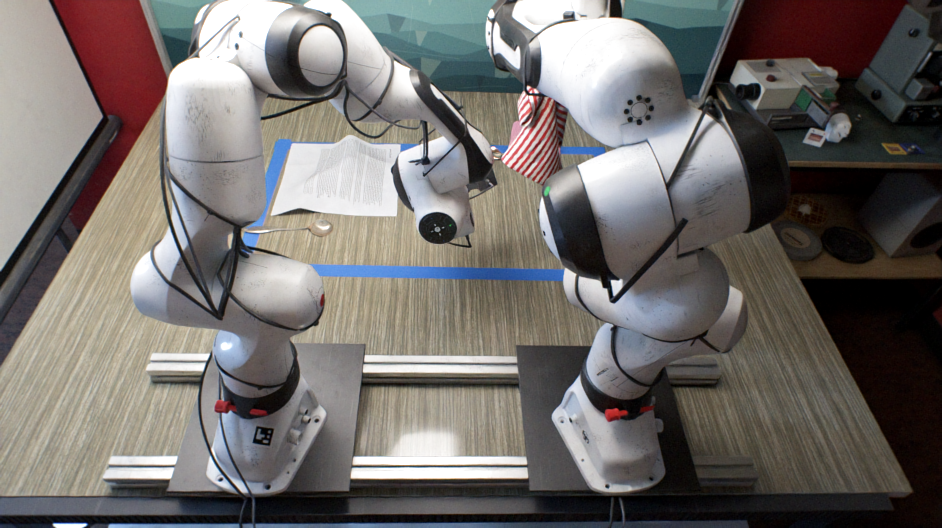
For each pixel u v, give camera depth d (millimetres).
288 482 954
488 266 1374
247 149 698
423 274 1346
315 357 1127
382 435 1075
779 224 2213
